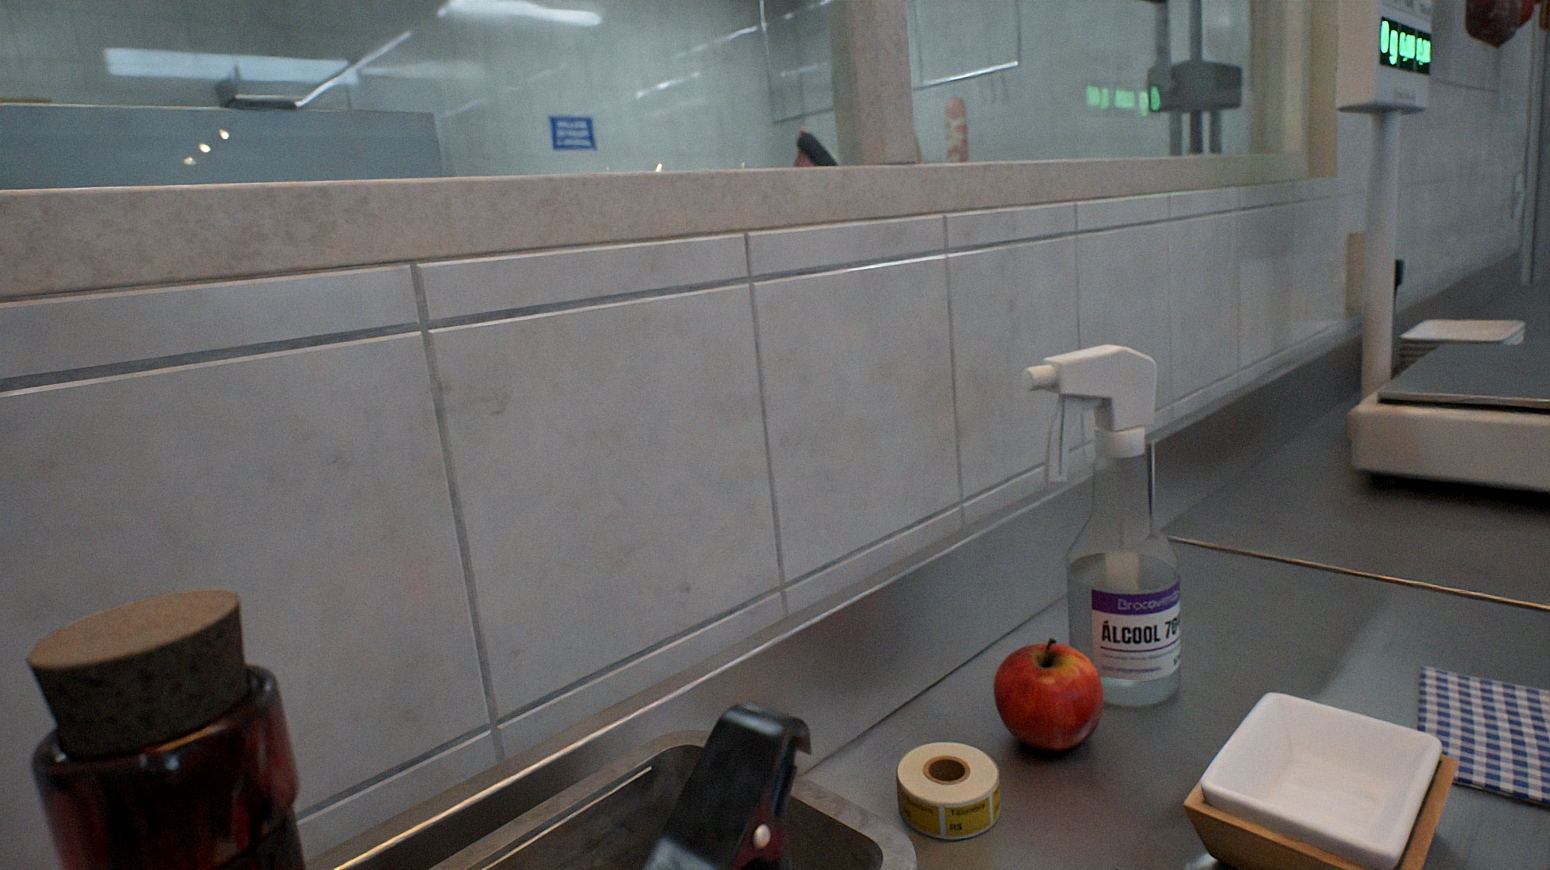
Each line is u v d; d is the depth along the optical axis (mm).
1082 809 505
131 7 3661
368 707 389
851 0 651
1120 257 850
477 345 411
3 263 323
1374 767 473
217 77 3886
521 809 424
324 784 378
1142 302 891
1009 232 714
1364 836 433
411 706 402
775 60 6135
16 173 468
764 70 6072
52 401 307
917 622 635
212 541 343
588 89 5149
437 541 405
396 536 392
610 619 474
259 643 357
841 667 580
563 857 391
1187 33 4358
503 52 4778
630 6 5303
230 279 342
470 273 407
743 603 541
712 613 524
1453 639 647
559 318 440
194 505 338
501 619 430
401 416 389
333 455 371
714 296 507
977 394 699
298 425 361
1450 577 746
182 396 333
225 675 134
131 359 321
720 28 5784
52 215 331
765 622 555
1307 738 497
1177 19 4379
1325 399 1291
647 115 5443
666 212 524
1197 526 916
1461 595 721
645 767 424
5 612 302
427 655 405
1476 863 437
